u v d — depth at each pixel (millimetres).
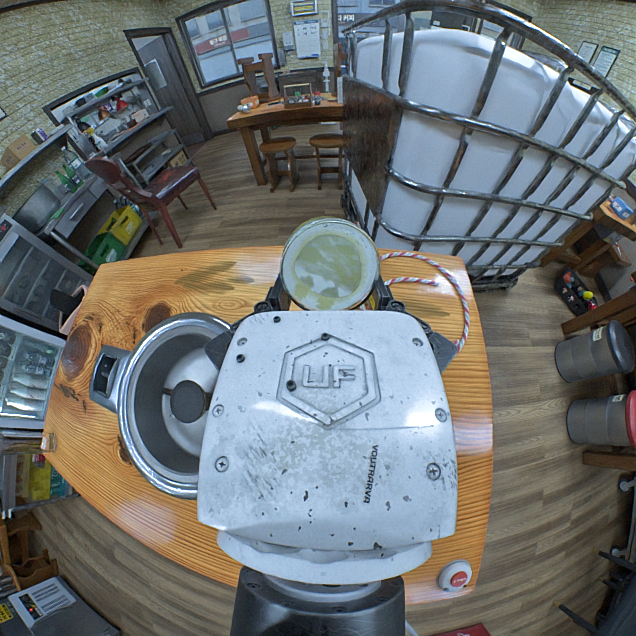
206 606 442
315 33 1381
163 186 1150
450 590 122
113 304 439
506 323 988
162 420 387
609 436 354
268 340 90
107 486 241
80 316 444
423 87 267
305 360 80
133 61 941
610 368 446
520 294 1053
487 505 188
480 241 631
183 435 391
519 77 157
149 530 207
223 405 67
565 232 529
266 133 1623
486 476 210
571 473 504
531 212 488
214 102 2329
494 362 908
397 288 370
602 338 505
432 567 158
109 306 438
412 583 150
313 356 82
